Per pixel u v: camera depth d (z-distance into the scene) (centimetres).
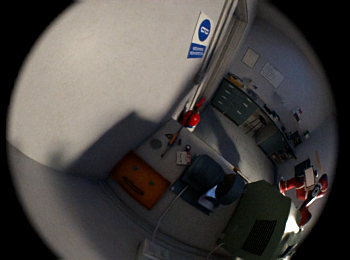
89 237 6.5
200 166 34.1
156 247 14.8
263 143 177.2
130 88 23.5
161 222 35.1
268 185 30.6
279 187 58.6
